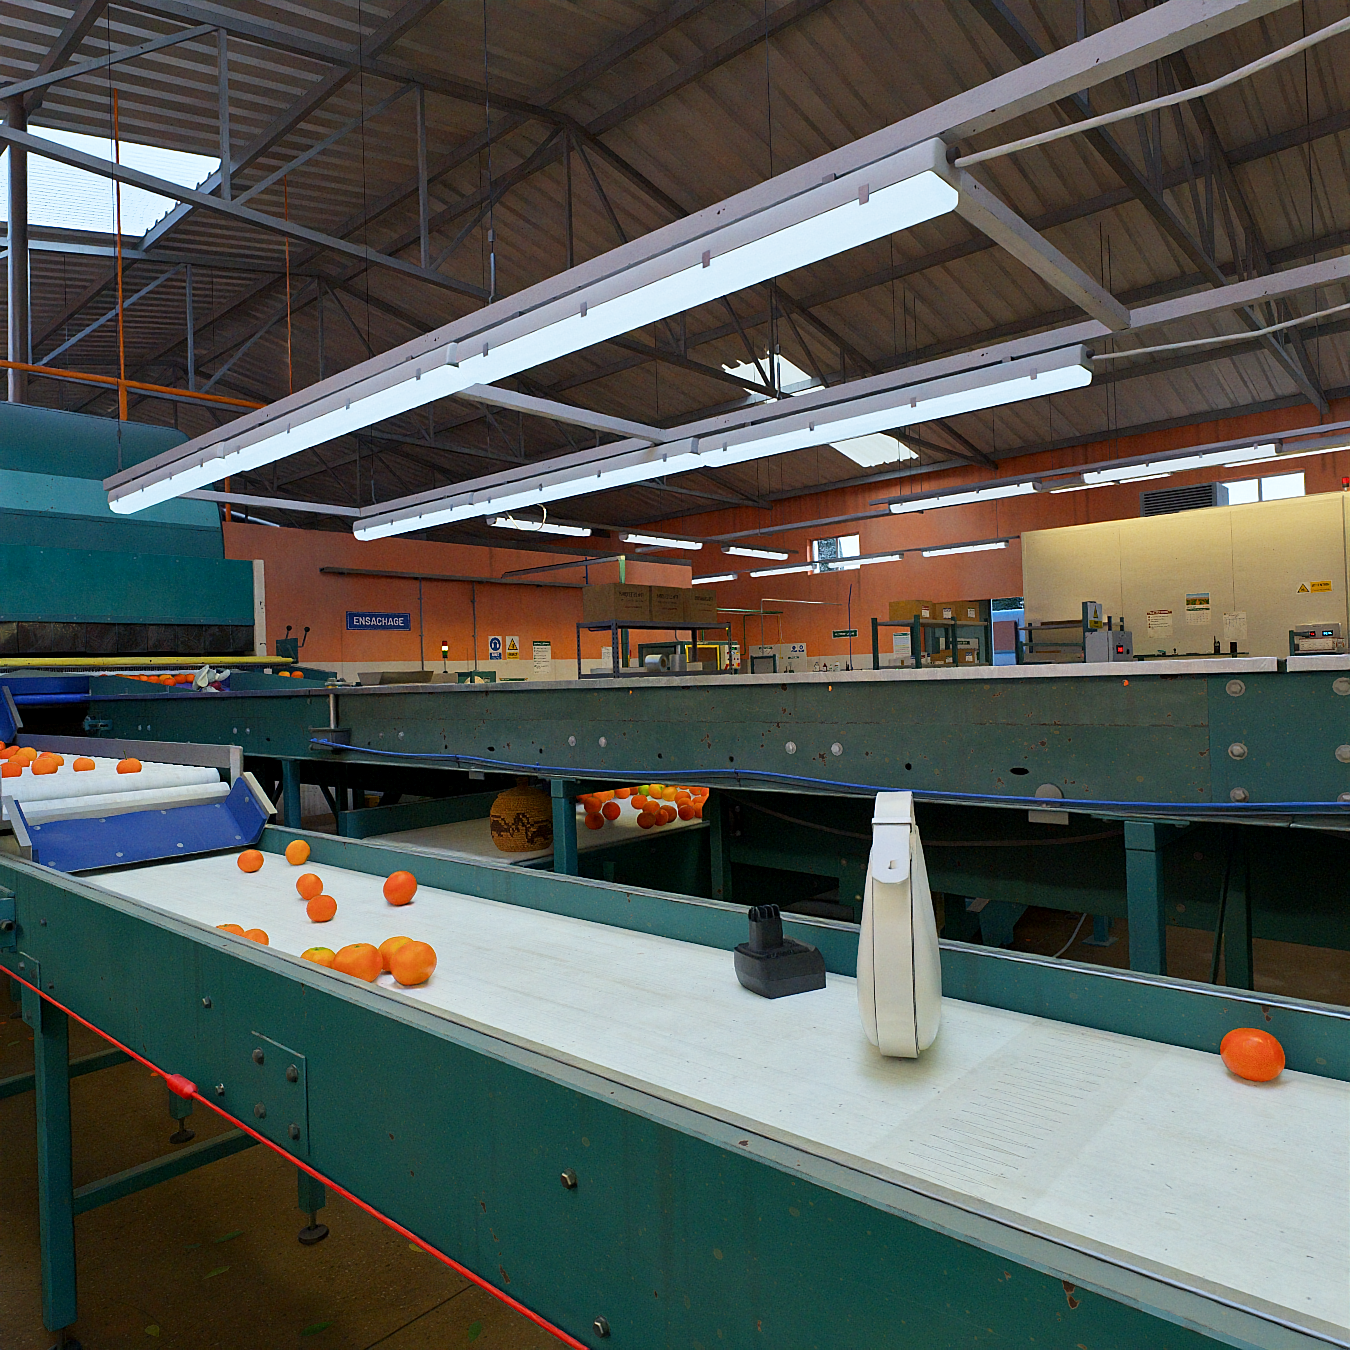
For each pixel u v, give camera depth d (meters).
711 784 1.882
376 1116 1.039
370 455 17.408
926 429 14.259
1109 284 10.279
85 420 5.502
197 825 2.381
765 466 16.363
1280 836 1.859
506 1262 0.890
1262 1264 0.642
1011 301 10.716
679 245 1.829
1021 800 1.484
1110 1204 0.720
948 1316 0.594
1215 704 1.298
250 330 13.094
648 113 8.398
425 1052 0.974
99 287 10.627
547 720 2.230
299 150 8.418
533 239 10.517
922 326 11.457
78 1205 1.926
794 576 17.632
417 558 11.009
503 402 2.854
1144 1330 0.517
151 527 5.307
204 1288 2.120
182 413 16.613
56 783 2.343
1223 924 1.765
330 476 19.205
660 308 1.864
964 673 1.502
